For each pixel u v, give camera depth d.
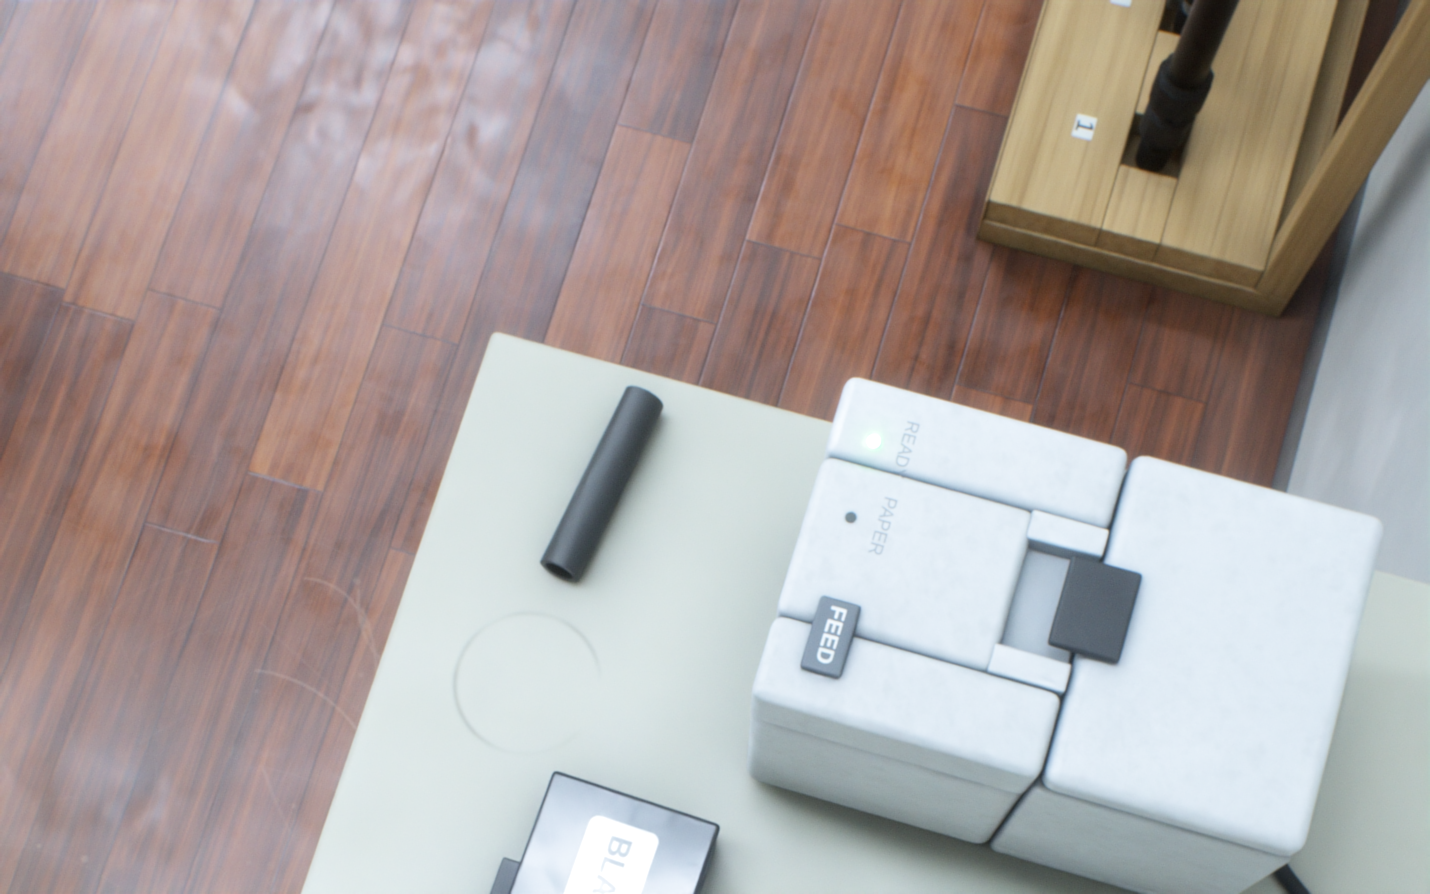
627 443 0.741
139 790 1.517
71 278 1.600
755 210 1.588
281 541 1.551
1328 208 1.393
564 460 0.757
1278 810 0.600
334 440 1.565
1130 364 1.551
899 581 0.618
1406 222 1.318
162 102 1.626
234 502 1.558
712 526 0.750
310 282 1.591
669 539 0.750
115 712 1.530
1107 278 1.565
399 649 0.746
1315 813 0.720
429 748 0.738
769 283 1.576
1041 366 1.553
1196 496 0.619
